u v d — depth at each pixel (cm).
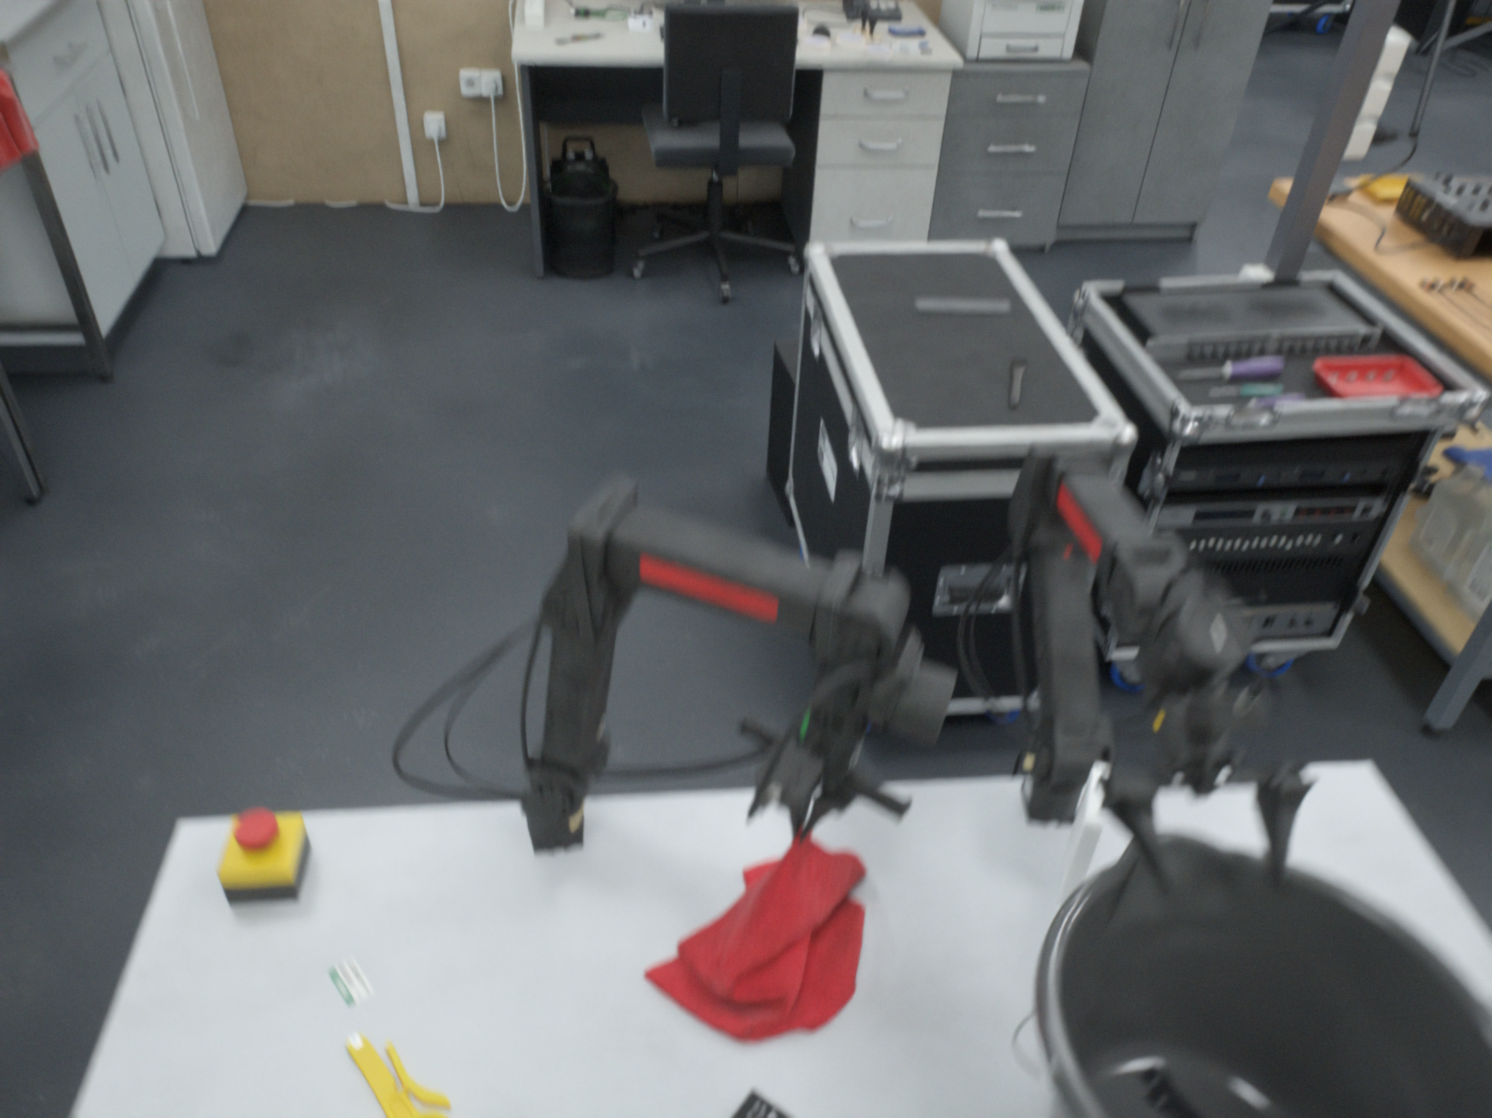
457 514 299.7
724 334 382.2
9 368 339.8
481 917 120.4
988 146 413.9
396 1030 110.7
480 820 130.0
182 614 265.9
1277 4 687.2
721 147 369.2
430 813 130.4
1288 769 99.3
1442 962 93.4
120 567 277.6
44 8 311.1
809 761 98.9
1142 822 95.9
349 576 278.8
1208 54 412.1
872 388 205.7
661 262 422.6
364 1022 111.2
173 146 376.7
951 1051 111.5
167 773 230.3
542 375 356.3
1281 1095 107.5
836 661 96.8
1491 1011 90.2
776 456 306.9
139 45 359.6
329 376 349.8
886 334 221.9
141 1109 104.3
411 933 118.7
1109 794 97.6
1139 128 425.2
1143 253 447.1
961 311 230.2
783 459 299.9
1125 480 236.8
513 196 455.6
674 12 341.8
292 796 227.1
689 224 421.0
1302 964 102.3
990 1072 110.1
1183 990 107.9
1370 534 239.5
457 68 424.9
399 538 290.9
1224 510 230.5
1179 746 98.3
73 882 210.4
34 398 332.6
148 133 373.5
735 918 115.8
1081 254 444.1
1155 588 103.7
